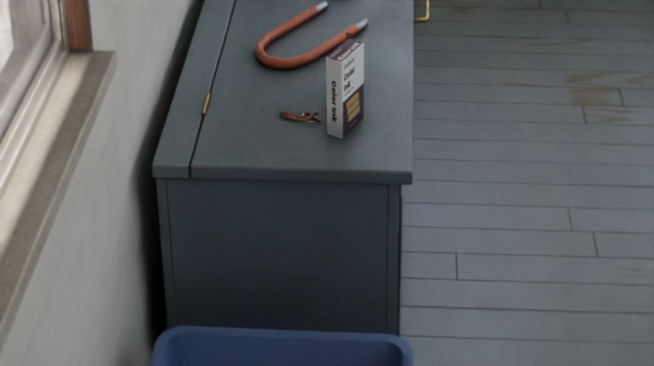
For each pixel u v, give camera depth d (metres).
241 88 2.099
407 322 2.388
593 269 2.510
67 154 1.444
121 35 1.838
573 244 2.581
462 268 2.523
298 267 1.977
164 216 1.959
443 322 2.385
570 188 2.751
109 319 1.779
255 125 2.000
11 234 1.315
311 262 1.972
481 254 2.560
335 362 1.804
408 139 1.957
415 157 2.867
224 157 1.923
